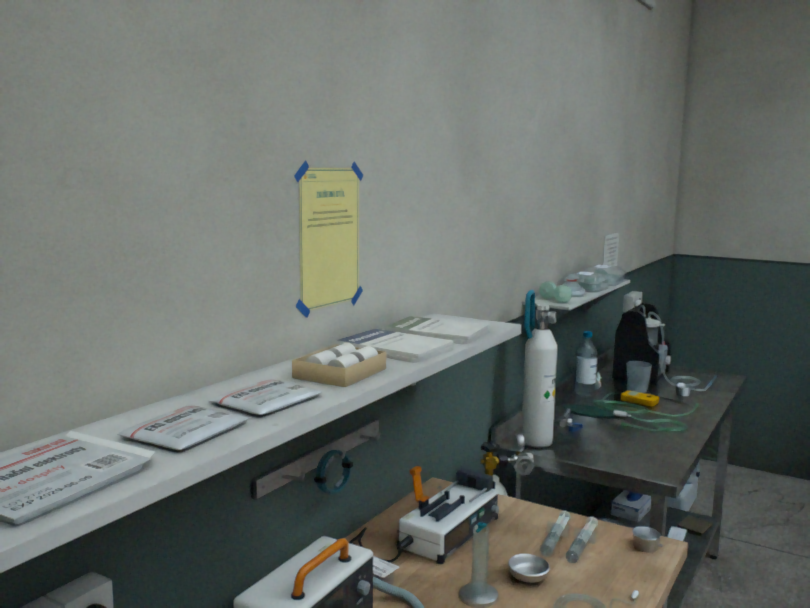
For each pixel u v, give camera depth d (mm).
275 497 1572
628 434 2595
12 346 1046
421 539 1716
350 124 1658
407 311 1953
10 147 1014
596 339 3409
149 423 1113
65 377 1122
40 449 1020
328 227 1627
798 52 4089
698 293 4539
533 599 1563
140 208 1205
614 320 3629
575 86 2836
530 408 2440
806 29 4055
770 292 4332
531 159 2548
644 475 2251
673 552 1763
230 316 1403
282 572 1333
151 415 1205
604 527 1880
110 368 1188
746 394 4479
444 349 1634
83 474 941
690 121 4423
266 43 1409
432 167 1985
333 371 1377
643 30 3531
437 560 1697
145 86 1189
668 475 2254
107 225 1156
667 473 2268
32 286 1062
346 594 1341
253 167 1414
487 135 2243
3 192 1012
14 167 1022
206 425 1110
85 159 1112
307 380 1409
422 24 1868
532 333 2430
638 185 3743
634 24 3398
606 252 3385
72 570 1168
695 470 3849
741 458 4547
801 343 4287
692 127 4422
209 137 1313
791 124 4156
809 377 4290
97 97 1118
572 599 1565
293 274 1546
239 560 1497
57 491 892
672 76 4102
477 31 2120
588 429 2638
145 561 1291
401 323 1840
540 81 2544
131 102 1170
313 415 1220
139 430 1091
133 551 1266
